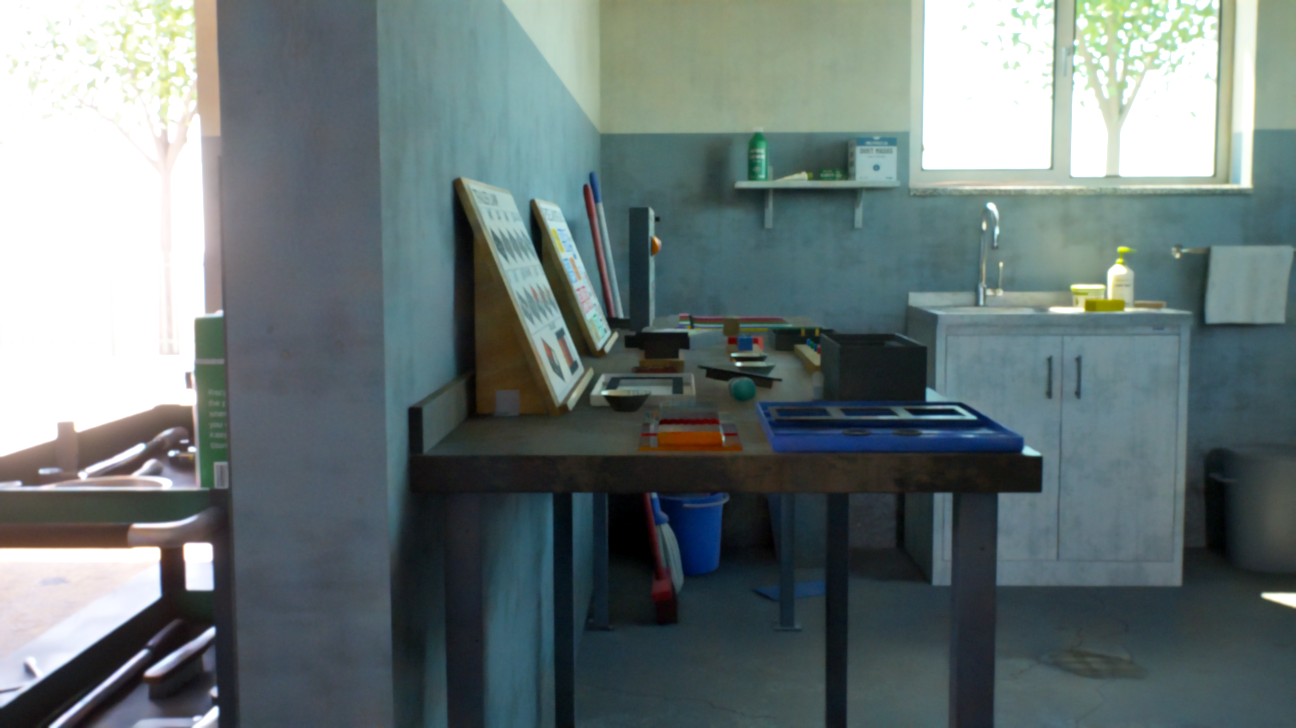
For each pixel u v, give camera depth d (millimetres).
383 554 1241
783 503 3696
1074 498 4158
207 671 1965
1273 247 4520
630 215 3087
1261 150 4564
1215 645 3564
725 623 3789
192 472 1859
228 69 1203
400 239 1294
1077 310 4272
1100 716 3039
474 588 1365
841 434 1408
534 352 1620
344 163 1208
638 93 4599
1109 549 4170
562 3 3117
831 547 2528
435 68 1483
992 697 1362
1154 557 4168
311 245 1216
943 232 4617
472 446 1388
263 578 1246
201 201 4672
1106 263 4613
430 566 1446
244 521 1241
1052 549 4174
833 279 4641
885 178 4458
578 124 3608
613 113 4608
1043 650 3527
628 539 4745
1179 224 4594
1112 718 3026
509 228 1847
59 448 1692
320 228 1214
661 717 3045
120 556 4634
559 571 2546
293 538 1242
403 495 1305
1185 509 4685
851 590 4138
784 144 4603
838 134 4595
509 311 1614
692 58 4584
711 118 4601
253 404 1231
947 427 1492
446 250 1550
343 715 1256
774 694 3195
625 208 4637
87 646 1896
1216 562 4474
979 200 4604
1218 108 4740
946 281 4632
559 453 1340
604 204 4638
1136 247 4605
